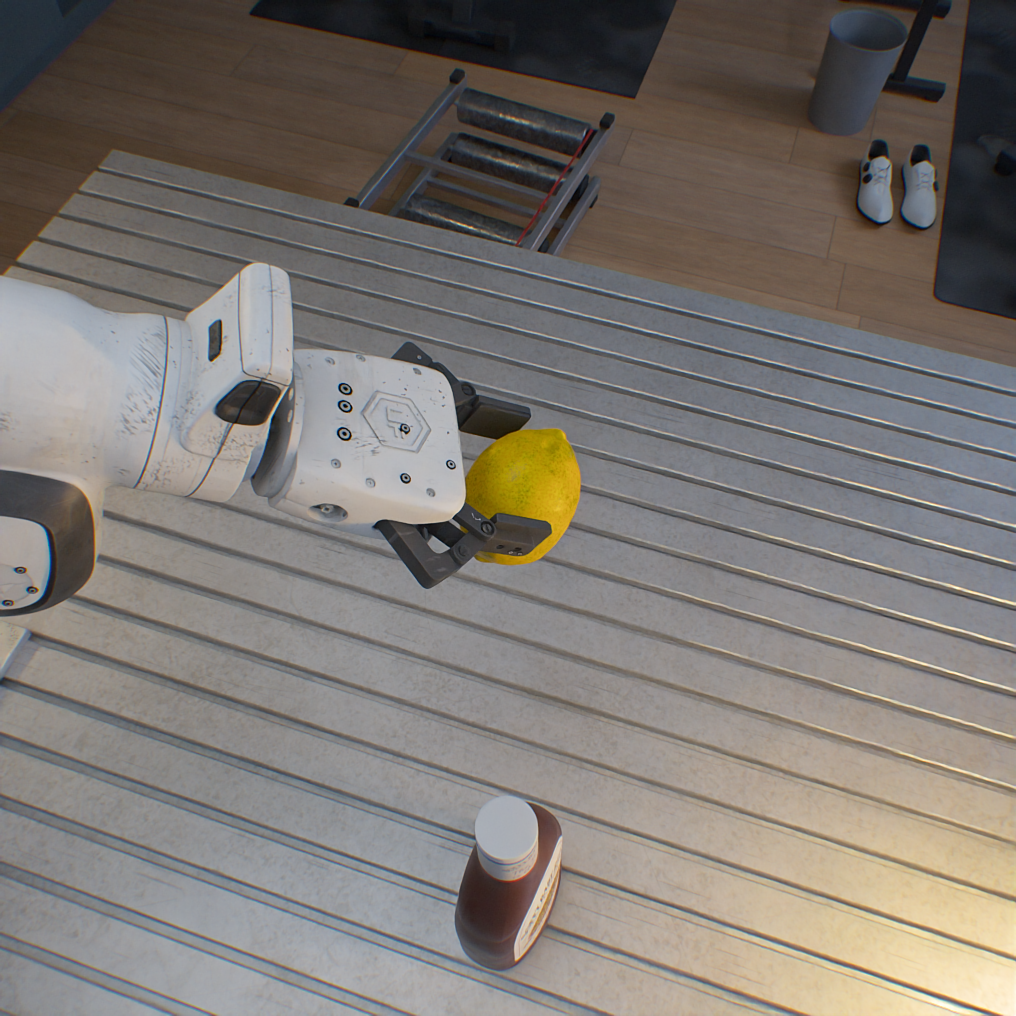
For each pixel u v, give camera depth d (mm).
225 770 834
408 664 891
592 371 1091
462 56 2870
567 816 831
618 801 827
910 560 965
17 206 2478
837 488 1011
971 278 2407
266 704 867
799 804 829
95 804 815
